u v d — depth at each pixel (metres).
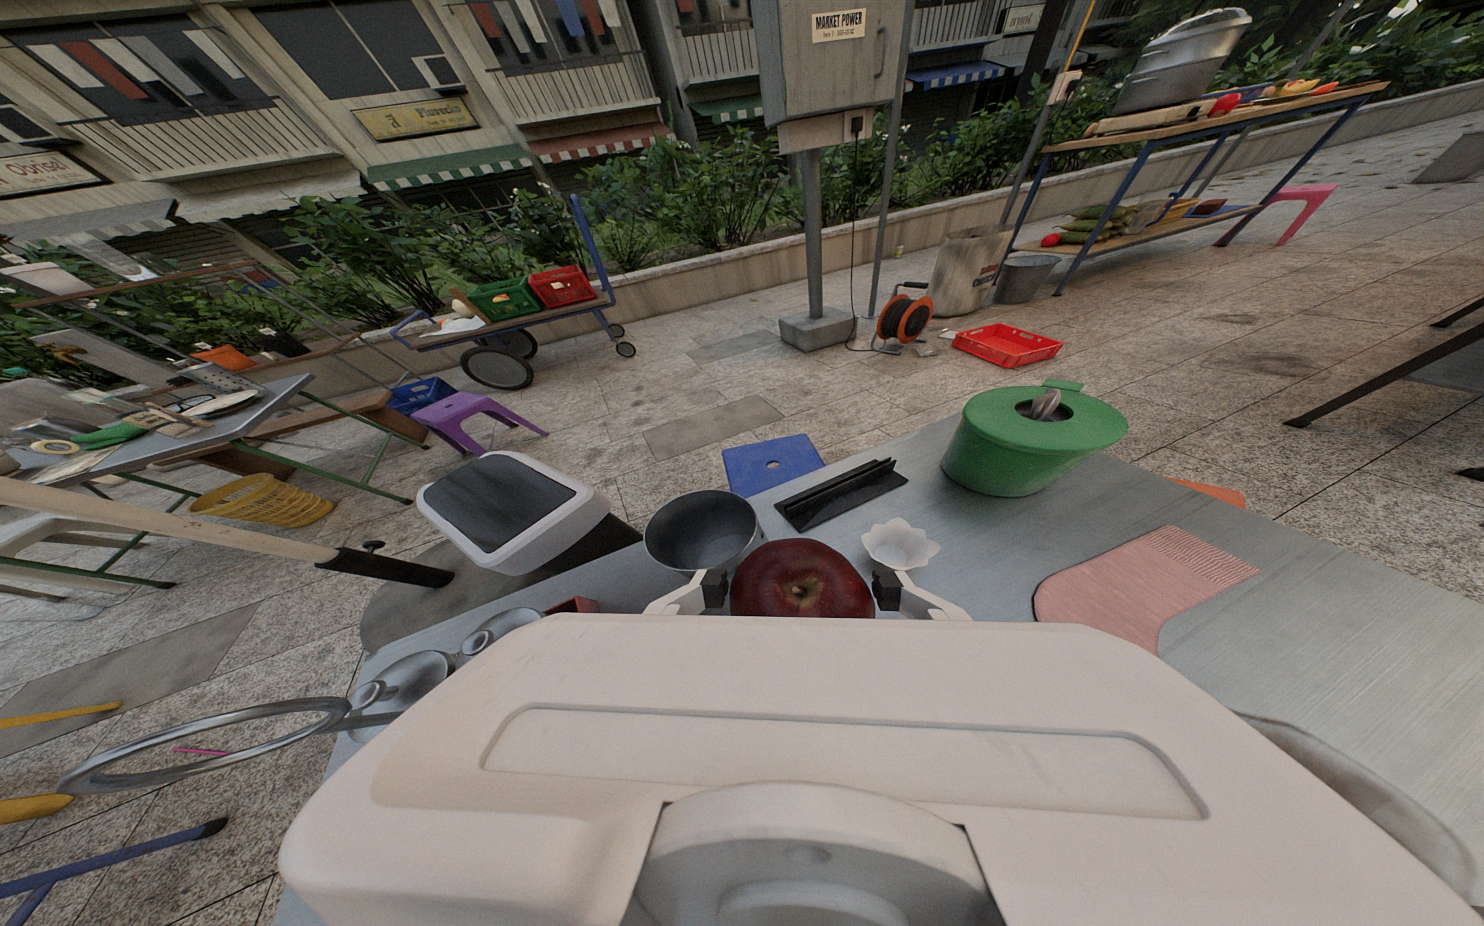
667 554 0.283
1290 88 1.421
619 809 0.055
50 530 1.068
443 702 0.077
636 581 0.357
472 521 0.522
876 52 0.939
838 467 0.443
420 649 0.334
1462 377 0.754
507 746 0.071
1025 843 0.051
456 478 0.608
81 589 1.095
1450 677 0.215
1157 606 0.266
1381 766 0.192
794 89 0.940
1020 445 0.289
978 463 0.342
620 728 0.074
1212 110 1.378
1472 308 1.129
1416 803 0.181
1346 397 0.854
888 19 0.897
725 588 0.158
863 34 0.902
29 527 1.048
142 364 1.802
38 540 1.047
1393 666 0.223
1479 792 0.181
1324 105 1.481
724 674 0.086
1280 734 0.207
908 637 0.097
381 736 0.068
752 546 0.251
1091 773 0.062
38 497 0.410
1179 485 0.349
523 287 1.720
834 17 0.859
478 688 0.082
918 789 0.060
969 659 0.088
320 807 0.055
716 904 0.054
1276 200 1.884
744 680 0.084
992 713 0.072
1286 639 0.241
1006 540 0.331
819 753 0.067
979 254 1.574
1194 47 1.202
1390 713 0.207
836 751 0.067
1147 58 1.284
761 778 0.063
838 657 0.090
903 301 1.500
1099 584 0.285
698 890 0.053
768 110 1.034
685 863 0.050
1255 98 1.549
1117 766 0.063
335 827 0.051
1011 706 0.074
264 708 0.135
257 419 0.953
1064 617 0.270
